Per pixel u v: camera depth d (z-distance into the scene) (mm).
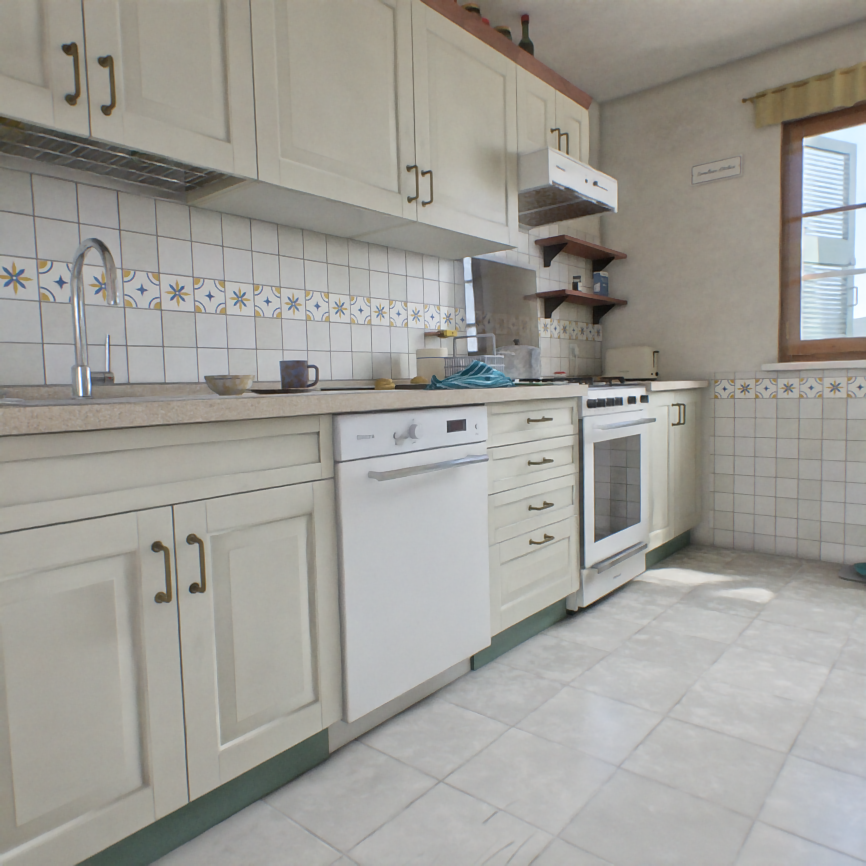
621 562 2728
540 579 2253
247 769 1356
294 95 1705
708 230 3406
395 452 1651
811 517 3187
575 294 3218
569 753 1600
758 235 3254
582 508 2464
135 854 1239
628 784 1472
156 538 1192
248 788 1429
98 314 1652
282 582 1413
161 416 1152
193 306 1850
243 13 1582
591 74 3371
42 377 1558
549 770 1533
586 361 3693
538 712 1802
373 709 1620
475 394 1863
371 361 2394
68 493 1082
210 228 1884
